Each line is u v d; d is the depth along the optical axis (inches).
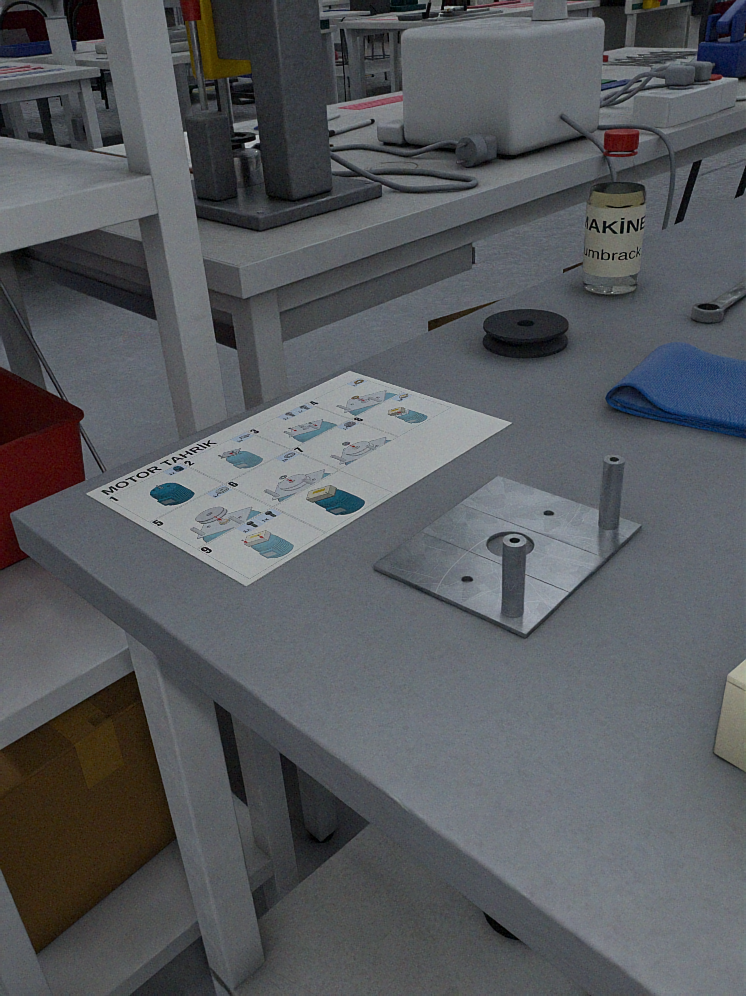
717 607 18.82
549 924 13.19
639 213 34.07
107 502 23.92
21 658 32.73
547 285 37.26
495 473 24.15
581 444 25.28
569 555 20.52
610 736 15.93
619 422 26.30
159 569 21.15
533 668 17.54
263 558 21.26
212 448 26.27
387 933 34.63
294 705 17.04
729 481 23.13
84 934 40.94
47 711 31.34
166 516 23.14
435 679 17.43
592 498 22.79
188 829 29.01
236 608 19.71
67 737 38.49
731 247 40.35
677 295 35.34
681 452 24.57
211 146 37.51
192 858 29.98
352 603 19.63
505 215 44.34
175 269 29.11
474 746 15.91
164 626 19.32
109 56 26.56
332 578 20.46
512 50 43.26
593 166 45.91
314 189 38.35
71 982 39.02
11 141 34.74
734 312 33.42
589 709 16.52
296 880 45.91
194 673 19.05
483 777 15.30
